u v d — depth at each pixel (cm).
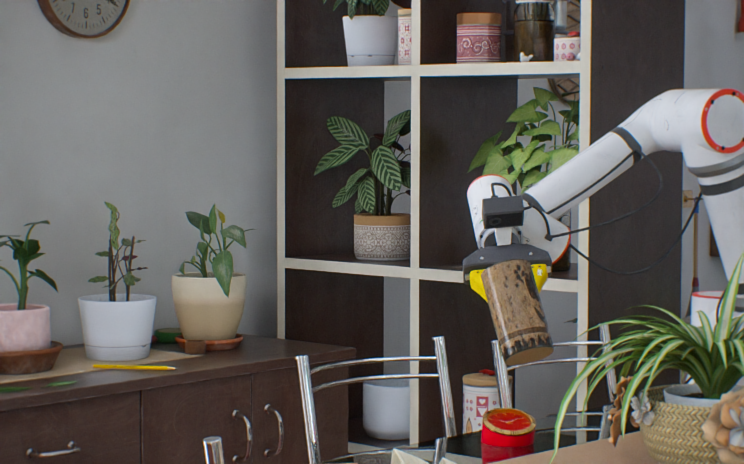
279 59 422.9
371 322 449.9
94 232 399.5
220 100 427.1
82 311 365.4
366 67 404.0
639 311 380.2
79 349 382.1
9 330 343.9
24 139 383.7
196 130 421.6
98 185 399.7
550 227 302.0
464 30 389.7
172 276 384.4
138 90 407.4
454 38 402.0
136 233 408.9
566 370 541.9
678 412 275.1
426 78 395.1
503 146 391.4
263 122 438.4
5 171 380.3
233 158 431.2
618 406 285.4
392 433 414.9
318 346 388.9
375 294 450.6
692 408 274.1
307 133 429.0
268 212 441.2
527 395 527.3
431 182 398.1
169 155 415.4
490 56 389.3
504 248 288.1
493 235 290.4
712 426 270.2
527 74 376.7
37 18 384.9
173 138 416.2
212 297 379.0
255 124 436.3
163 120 413.6
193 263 386.9
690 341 288.7
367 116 445.2
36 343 346.6
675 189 388.9
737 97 311.3
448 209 403.1
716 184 314.6
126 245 372.5
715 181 314.5
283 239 424.9
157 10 410.7
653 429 279.5
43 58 386.6
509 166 390.7
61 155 391.5
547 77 404.2
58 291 392.5
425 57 394.5
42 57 386.4
